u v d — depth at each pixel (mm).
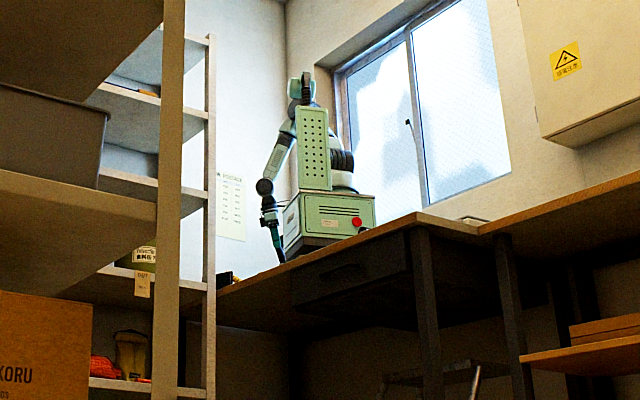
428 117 3164
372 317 2509
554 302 2300
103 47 1357
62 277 1345
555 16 2416
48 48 1365
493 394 2501
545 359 1941
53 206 1036
